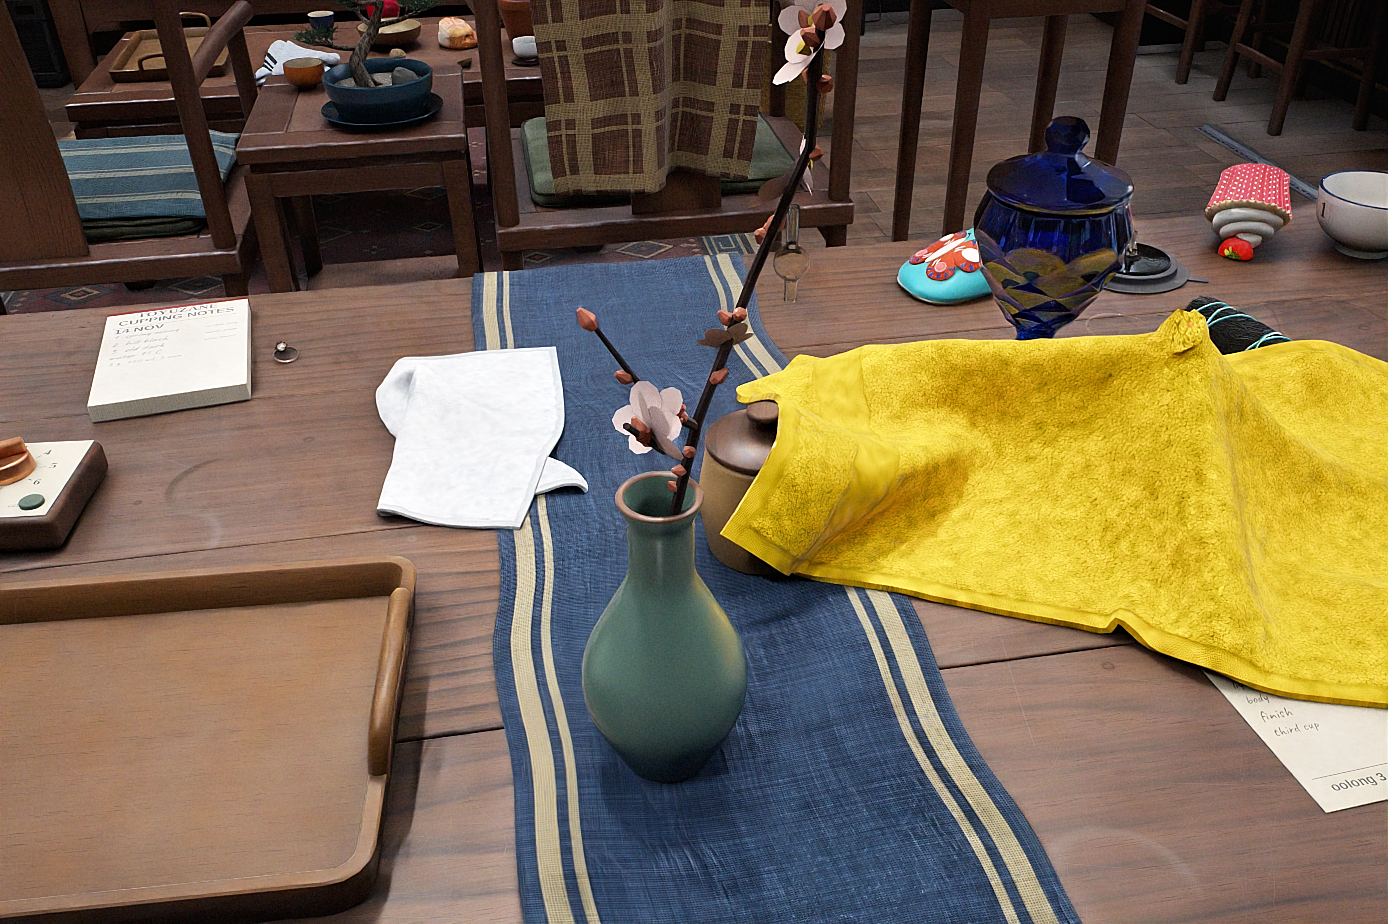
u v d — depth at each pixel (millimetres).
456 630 661
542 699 614
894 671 628
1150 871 525
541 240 1970
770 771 574
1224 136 3512
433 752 588
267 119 1926
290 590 671
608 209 2020
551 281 1027
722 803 558
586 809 555
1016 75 4090
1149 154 3428
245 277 1997
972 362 743
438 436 805
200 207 1955
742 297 410
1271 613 647
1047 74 2261
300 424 844
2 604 657
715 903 513
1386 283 1010
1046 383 727
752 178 2065
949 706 607
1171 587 654
